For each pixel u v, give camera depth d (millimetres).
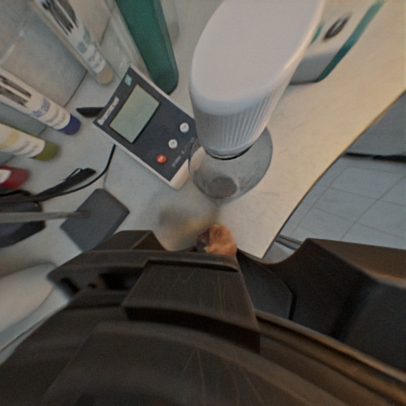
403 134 673
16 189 263
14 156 291
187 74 222
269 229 130
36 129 287
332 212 810
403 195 776
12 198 230
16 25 254
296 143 144
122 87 158
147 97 153
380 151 751
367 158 842
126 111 155
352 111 139
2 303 164
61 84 283
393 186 791
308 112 149
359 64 148
